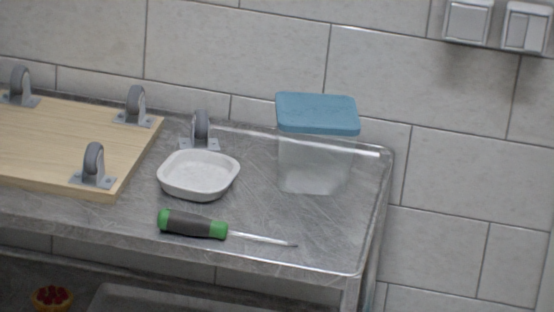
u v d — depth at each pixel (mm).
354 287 1932
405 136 2279
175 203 2089
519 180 2273
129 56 2315
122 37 2303
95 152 2052
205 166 2193
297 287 2444
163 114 2342
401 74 2234
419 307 2413
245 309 2410
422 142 2278
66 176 2095
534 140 2238
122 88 2343
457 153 2274
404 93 2247
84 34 2314
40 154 2149
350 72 2250
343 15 2211
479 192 2297
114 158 2160
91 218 2027
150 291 2427
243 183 2165
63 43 2329
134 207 2067
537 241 2314
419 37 2203
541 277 2341
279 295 2458
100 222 2019
